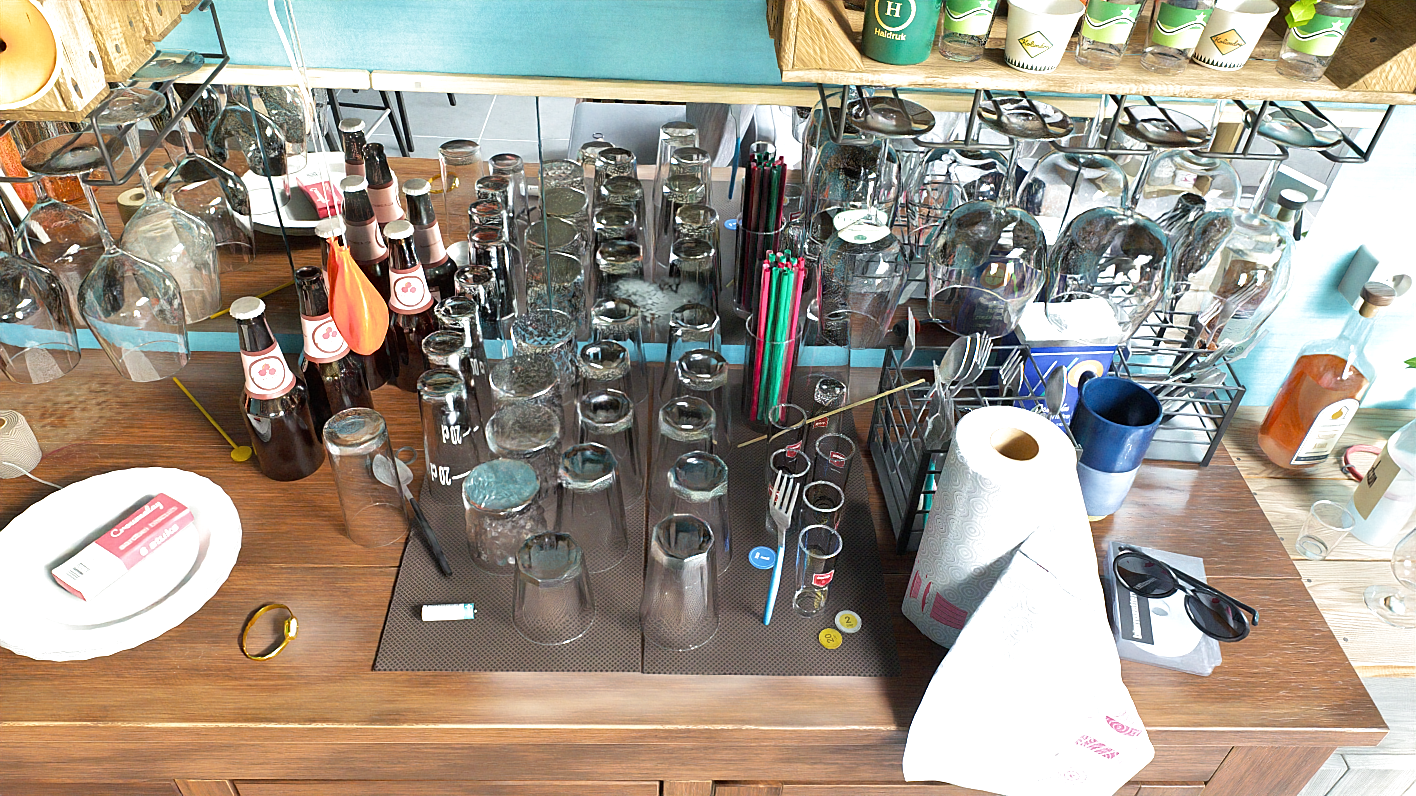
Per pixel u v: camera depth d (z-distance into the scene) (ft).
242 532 3.439
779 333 3.630
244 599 3.231
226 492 3.573
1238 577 3.523
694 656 3.145
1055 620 2.832
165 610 3.073
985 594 3.023
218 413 3.878
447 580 3.318
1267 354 4.363
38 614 3.081
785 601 3.325
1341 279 4.117
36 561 3.238
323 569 3.338
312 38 3.369
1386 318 4.253
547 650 3.133
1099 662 2.857
